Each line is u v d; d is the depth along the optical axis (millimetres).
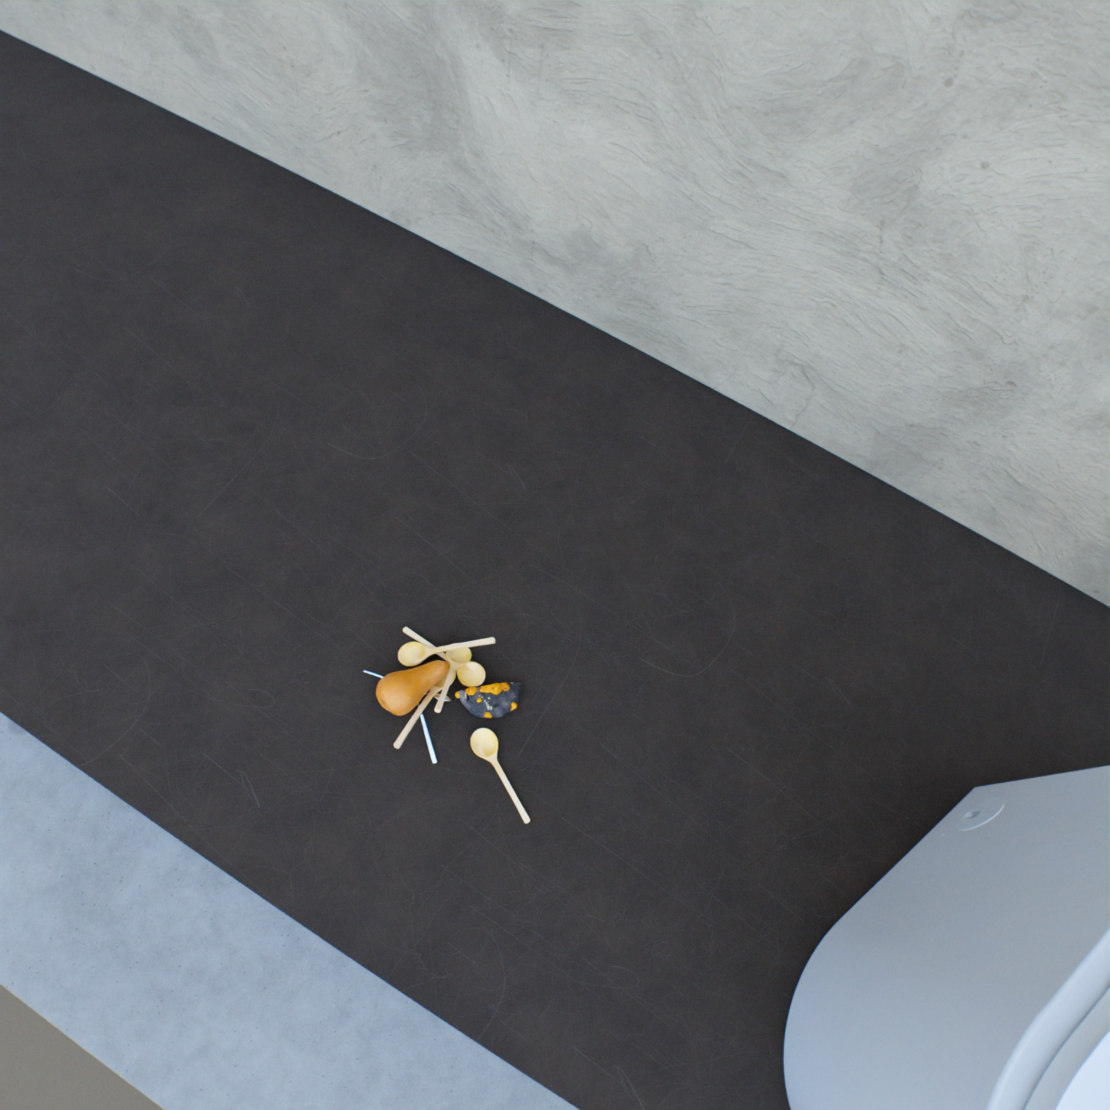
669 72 914
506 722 1068
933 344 1035
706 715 1104
